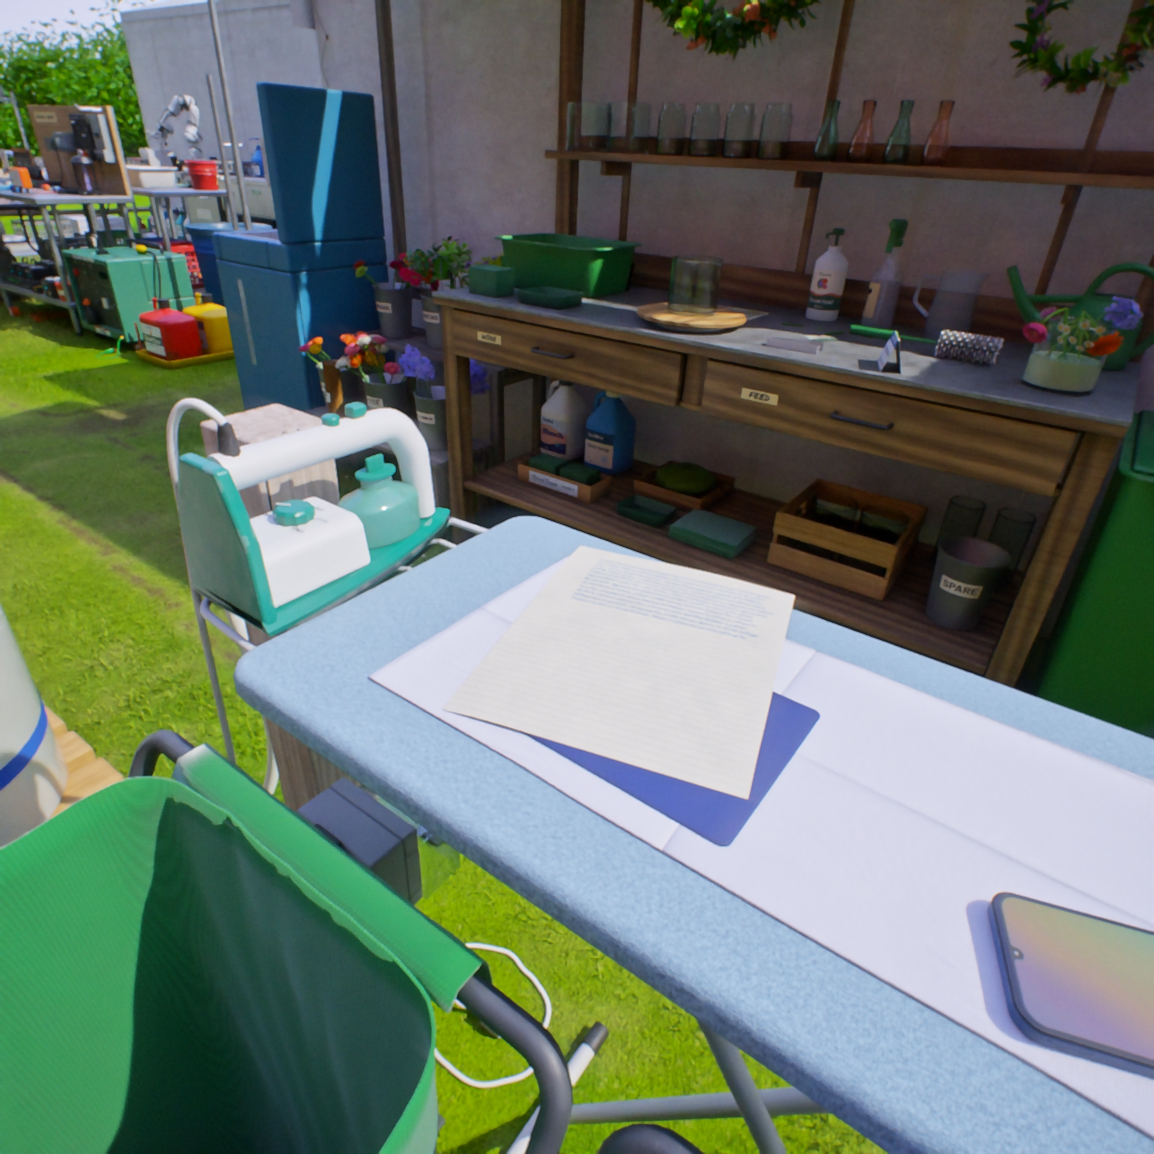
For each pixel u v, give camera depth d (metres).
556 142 2.516
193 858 0.574
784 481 2.502
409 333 2.953
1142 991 0.346
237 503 0.554
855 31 1.898
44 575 2.303
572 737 0.490
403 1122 0.365
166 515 2.706
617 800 0.448
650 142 2.224
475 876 1.414
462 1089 1.092
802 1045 0.330
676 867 0.409
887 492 2.307
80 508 2.720
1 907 0.508
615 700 0.525
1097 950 0.363
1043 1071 0.323
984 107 1.806
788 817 0.441
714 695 0.535
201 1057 0.689
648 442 2.768
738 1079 0.613
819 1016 0.340
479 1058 1.130
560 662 0.562
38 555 2.410
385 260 3.046
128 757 1.645
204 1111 0.713
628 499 2.303
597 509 2.299
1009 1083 0.319
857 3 1.873
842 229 1.915
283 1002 0.577
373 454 3.192
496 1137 1.040
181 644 2.021
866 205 2.040
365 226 2.916
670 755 0.479
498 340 2.082
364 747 0.480
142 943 0.604
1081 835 0.439
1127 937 0.370
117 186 4.991
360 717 0.505
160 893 0.594
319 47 2.969
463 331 2.148
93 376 4.165
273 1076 0.664
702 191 2.291
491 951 1.283
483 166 2.722
